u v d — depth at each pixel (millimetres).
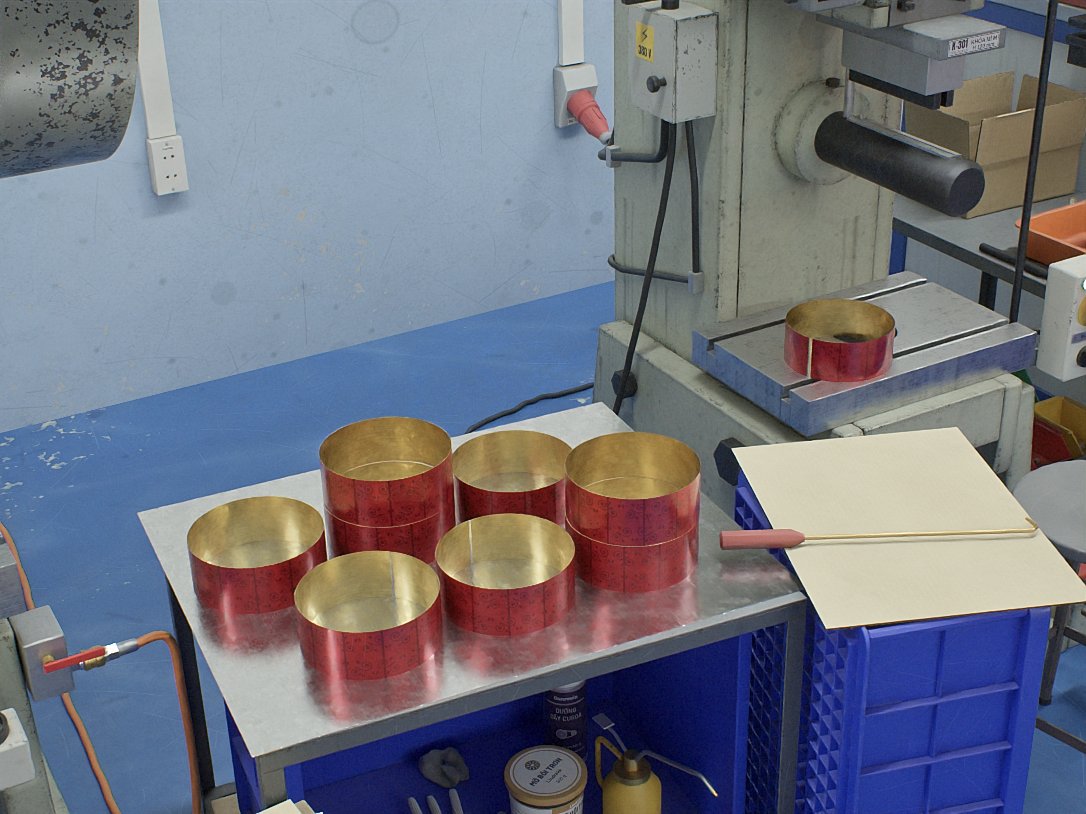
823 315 2587
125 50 1539
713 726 2162
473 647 1871
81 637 2942
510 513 2069
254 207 3748
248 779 2159
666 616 1917
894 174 2392
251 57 3601
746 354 2551
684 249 2693
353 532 1999
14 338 3586
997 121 2967
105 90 1576
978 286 3615
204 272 3750
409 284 4041
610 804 2192
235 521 2066
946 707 1964
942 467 2193
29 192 3474
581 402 3723
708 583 1977
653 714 2355
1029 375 3544
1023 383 2658
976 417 2561
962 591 1929
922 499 2119
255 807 2251
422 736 2376
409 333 4084
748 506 2166
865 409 2469
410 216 3965
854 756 1951
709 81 2480
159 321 3743
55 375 3669
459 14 3814
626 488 2089
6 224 3477
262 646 1883
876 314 2551
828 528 2061
